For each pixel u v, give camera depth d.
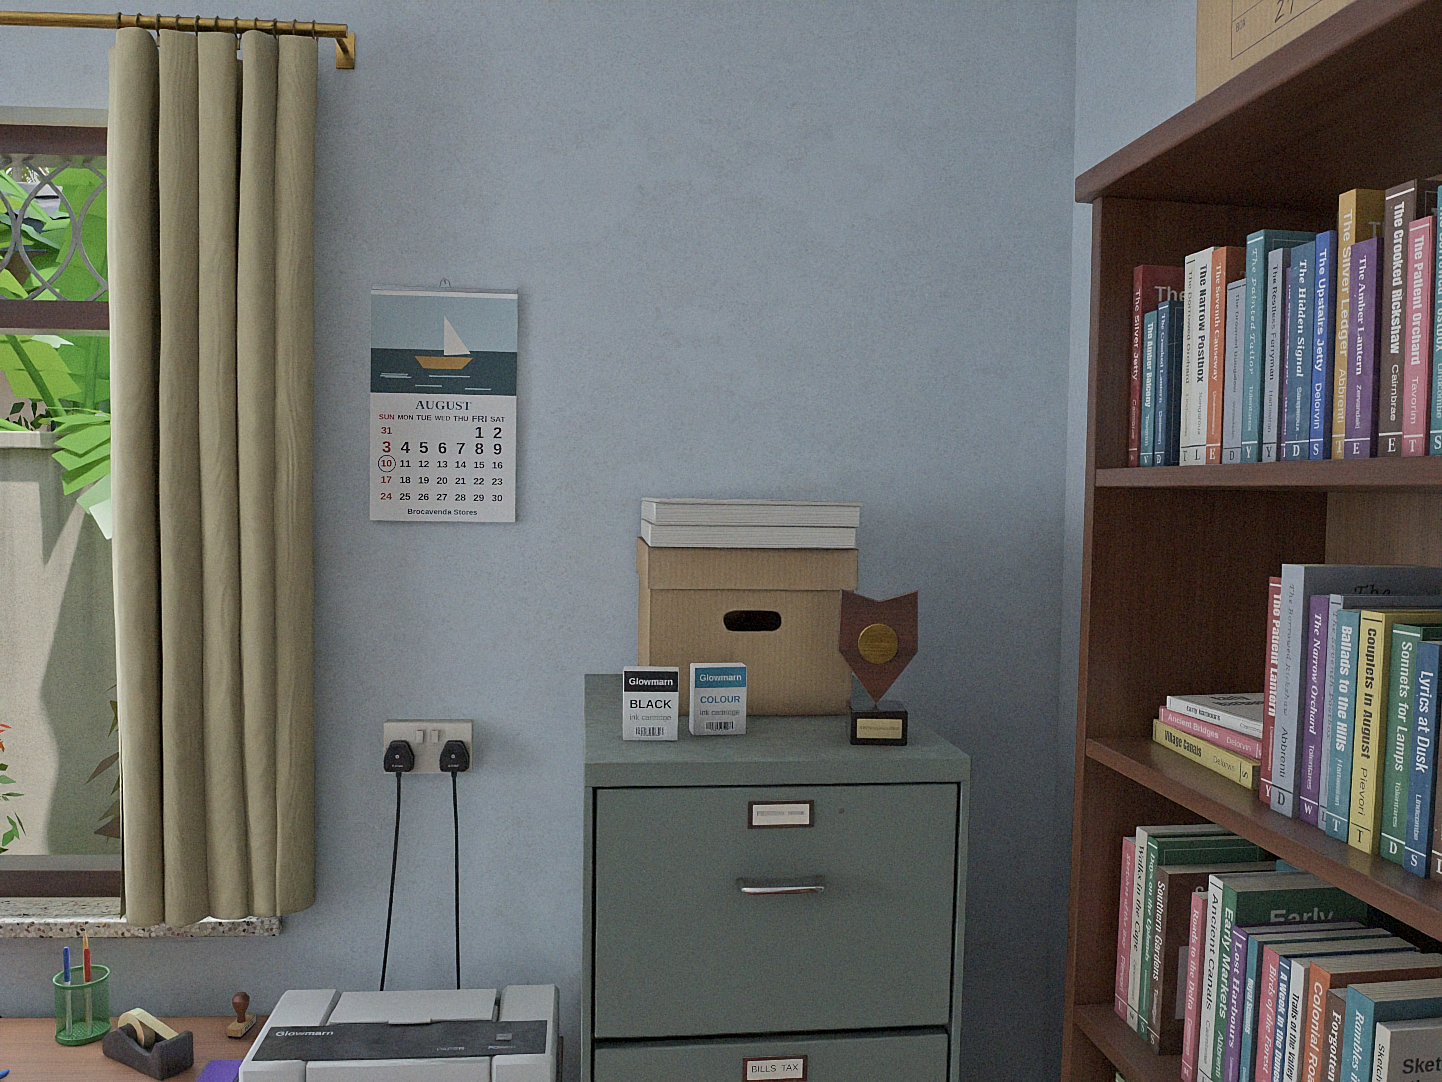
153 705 1.681
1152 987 1.139
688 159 1.877
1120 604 1.223
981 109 1.932
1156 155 1.052
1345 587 0.911
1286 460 0.931
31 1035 1.710
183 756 1.680
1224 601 1.237
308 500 1.730
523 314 1.858
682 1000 1.311
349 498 1.840
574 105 1.850
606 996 1.300
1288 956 0.931
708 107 1.876
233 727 1.705
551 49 1.841
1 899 1.888
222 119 1.652
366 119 1.812
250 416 1.677
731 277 1.895
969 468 1.961
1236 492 1.232
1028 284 1.957
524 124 1.842
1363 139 0.980
